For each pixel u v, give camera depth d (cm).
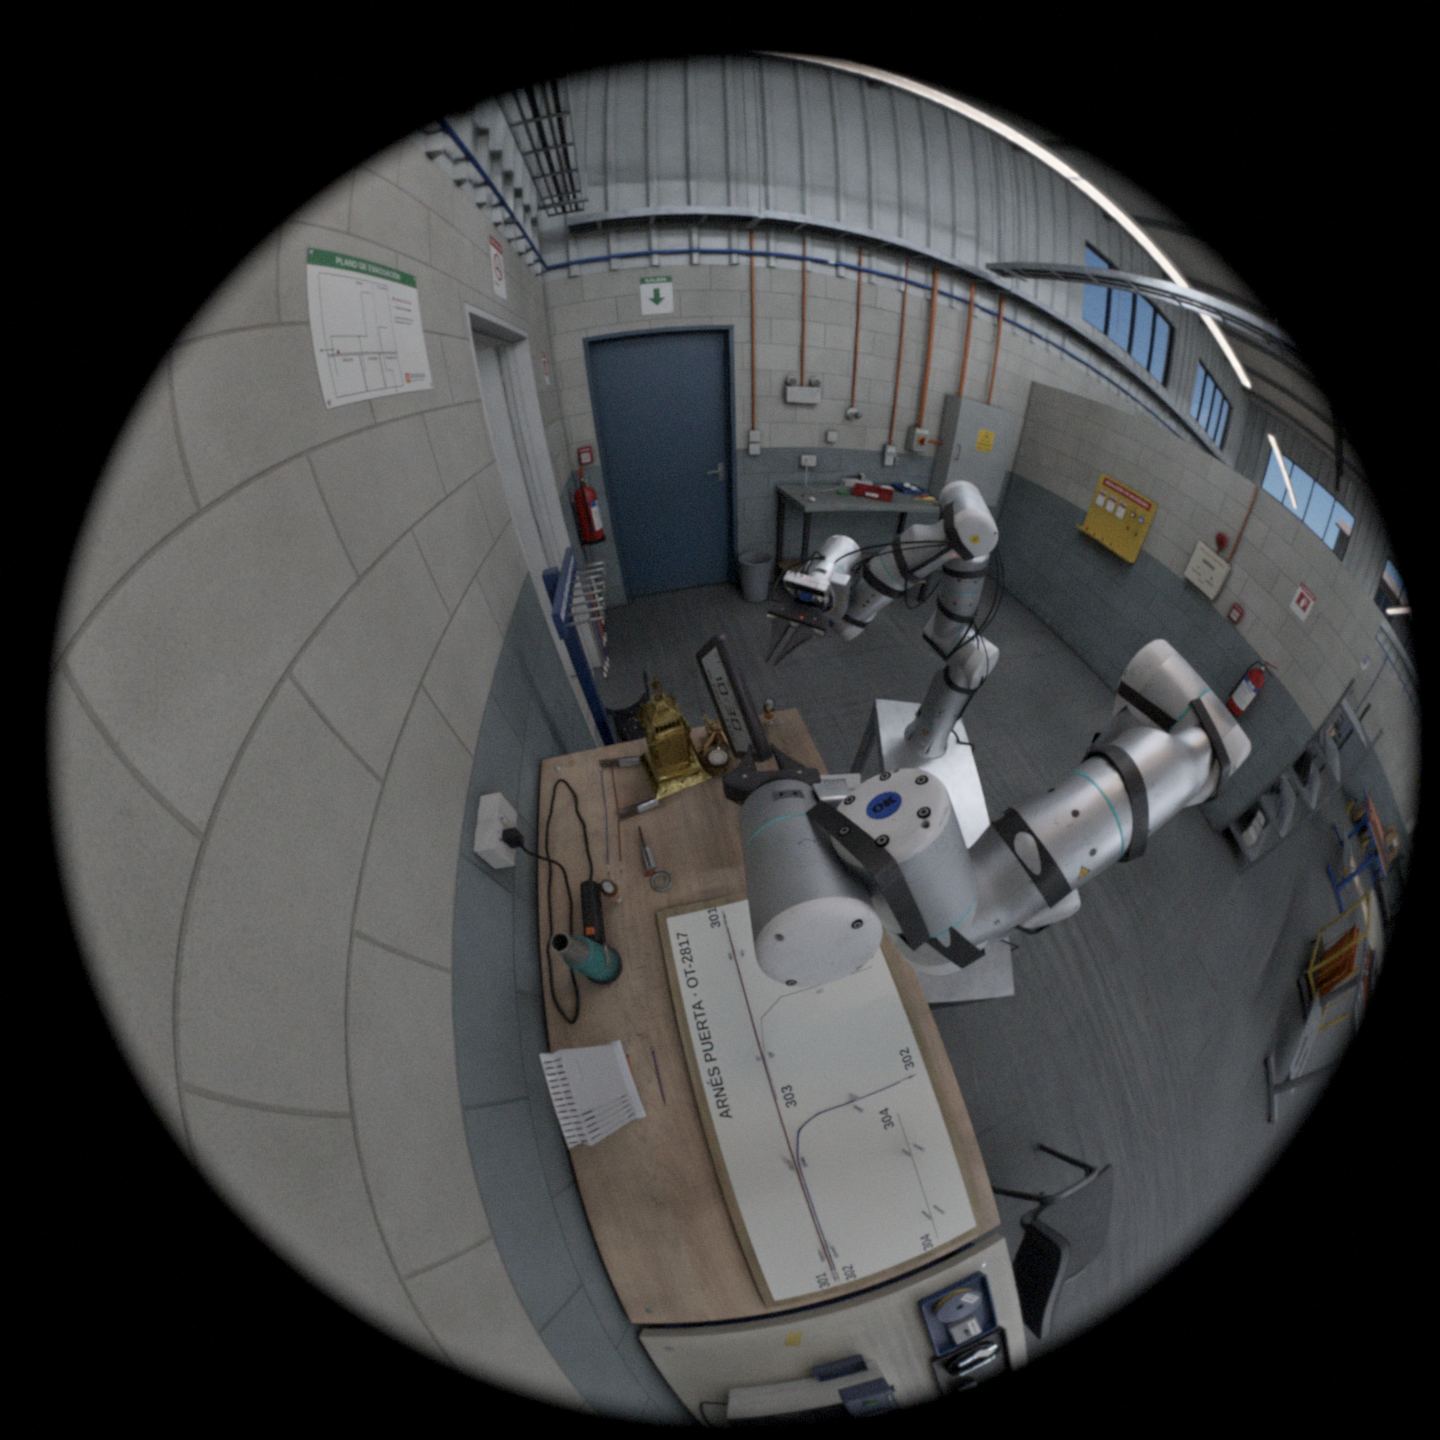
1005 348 185.8
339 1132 12.2
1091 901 149.8
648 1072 57.9
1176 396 174.8
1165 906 136.8
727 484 274.4
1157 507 157.1
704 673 71.7
